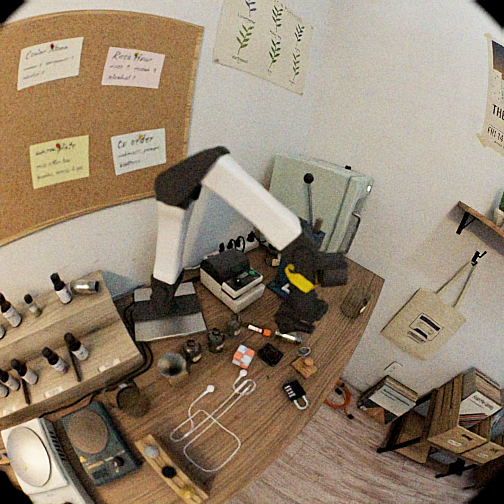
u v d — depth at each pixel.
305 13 0.430
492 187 0.372
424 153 0.562
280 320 0.446
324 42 0.601
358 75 0.600
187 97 0.413
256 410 0.356
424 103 0.466
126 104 0.319
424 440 0.436
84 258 0.425
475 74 0.214
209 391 0.374
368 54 0.511
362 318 0.627
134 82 0.298
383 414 0.880
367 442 0.769
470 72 0.228
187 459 0.235
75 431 0.182
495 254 0.419
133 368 0.382
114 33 0.184
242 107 0.563
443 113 0.426
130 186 0.437
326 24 0.528
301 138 0.880
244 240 0.810
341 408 1.022
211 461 0.241
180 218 0.349
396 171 0.681
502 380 0.324
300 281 0.392
